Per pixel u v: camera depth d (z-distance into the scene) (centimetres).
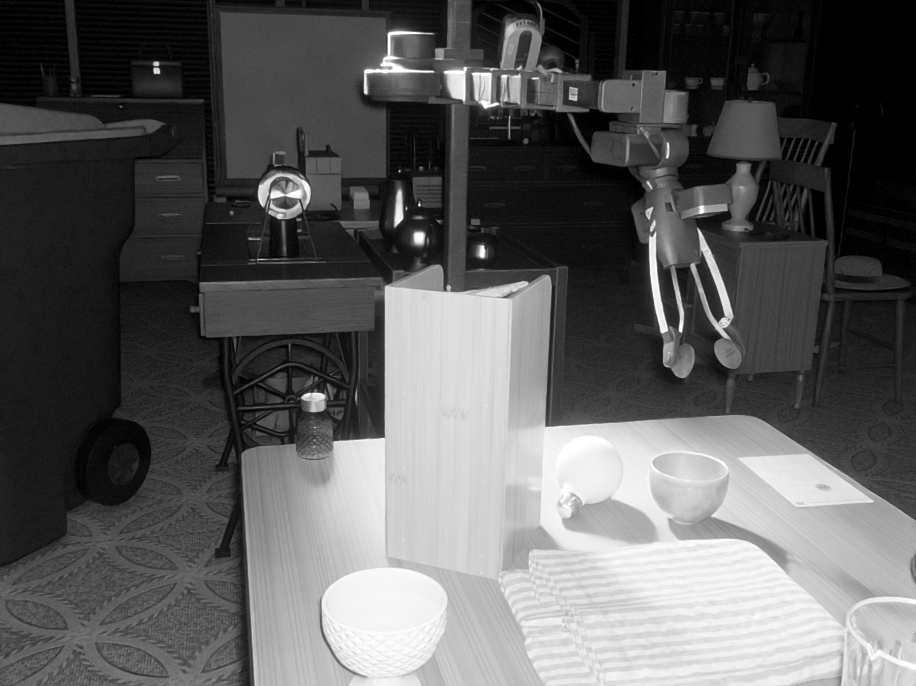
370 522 109.0
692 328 388.0
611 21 600.3
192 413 354.6
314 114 526.9
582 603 89.1
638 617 85.6
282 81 518.4
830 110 626.0
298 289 224.4
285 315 225.2
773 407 374.4
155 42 524.4
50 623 220.3
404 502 99.1
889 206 573.0
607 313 515.2
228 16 503.6
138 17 537.6
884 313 528.2
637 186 600.9
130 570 244.0
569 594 90.5
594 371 414.7
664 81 112.4
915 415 368.8
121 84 544.8
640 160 113.7
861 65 647.7
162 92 527.5
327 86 524.5
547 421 255.2
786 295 357.2
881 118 600.6
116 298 262.5
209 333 222.2
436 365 93.9
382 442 132.4
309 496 115.3
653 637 83.7
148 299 524.2
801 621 85.3
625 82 111.0
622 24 593.0
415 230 244.5
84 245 246.8
